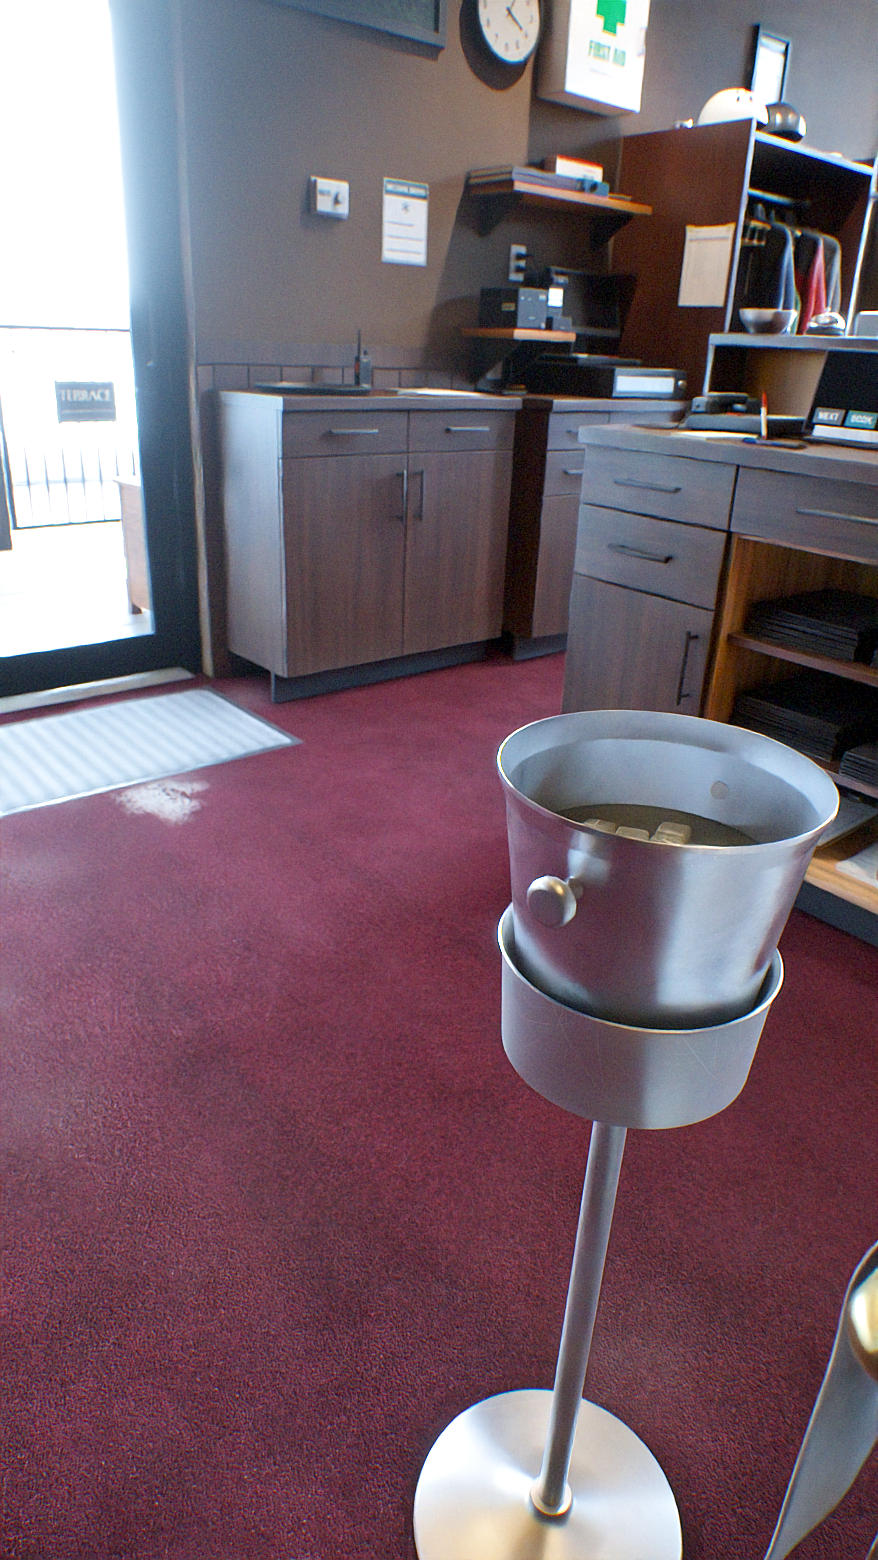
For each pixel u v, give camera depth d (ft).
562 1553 2.943
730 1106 4.938
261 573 9.695
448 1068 5.119
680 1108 1.999
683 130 11.095
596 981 1.906
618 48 10.696
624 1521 3.054
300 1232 4.126
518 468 11.014
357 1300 3.838
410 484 9.944
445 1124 4.747
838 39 13.590
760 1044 5.398
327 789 8.225
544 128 10.986
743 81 12.699
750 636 6.515
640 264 11.991
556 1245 4.121
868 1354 1.121
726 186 10.862
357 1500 3.148
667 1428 3.410
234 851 7.171
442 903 6.631
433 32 9.650
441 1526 3.040
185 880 6.760
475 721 9.857
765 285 12.040
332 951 6.055
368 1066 5.106
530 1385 3.542
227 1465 3.230
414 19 9.515
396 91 9.707
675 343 11.882
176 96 8.569
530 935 2.010
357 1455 3.283
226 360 9.583
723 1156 4.623
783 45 12.897
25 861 6.899
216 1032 5.300
